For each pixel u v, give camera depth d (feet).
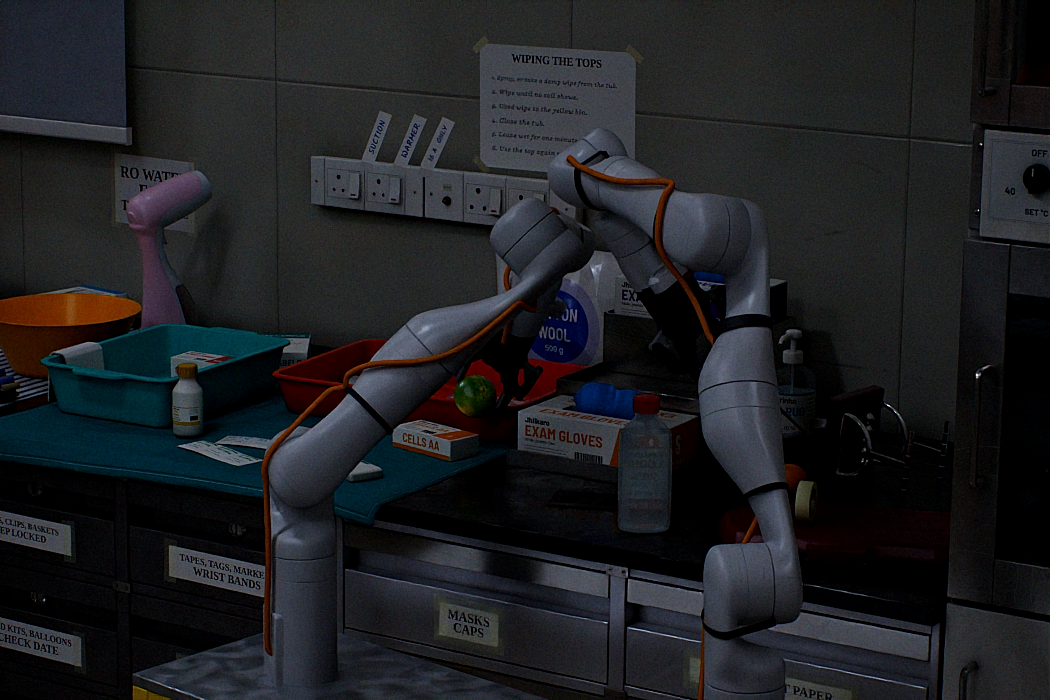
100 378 13.550
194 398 13.247
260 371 14.078
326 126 15.155
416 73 14.764
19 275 16.610
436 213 14.745
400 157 14.818
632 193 10.584
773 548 9.795
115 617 13.439
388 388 11.213
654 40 13.936
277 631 11.410
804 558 11.461
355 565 12.533
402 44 14.778
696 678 11.559
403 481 12.576
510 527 11.867
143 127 15.866
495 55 14.466
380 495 12.334
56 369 13.682
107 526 13.221
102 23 15.629
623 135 14.135
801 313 13.773
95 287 15.998
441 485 12.532
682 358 11.385
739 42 13.677
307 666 11.440
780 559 9.751
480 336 11.202
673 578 11.533
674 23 13.856
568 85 14.257
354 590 12.470
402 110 14.859
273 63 15.271
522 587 12.081
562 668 11.925
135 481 13.090
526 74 14.384
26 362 14.443
